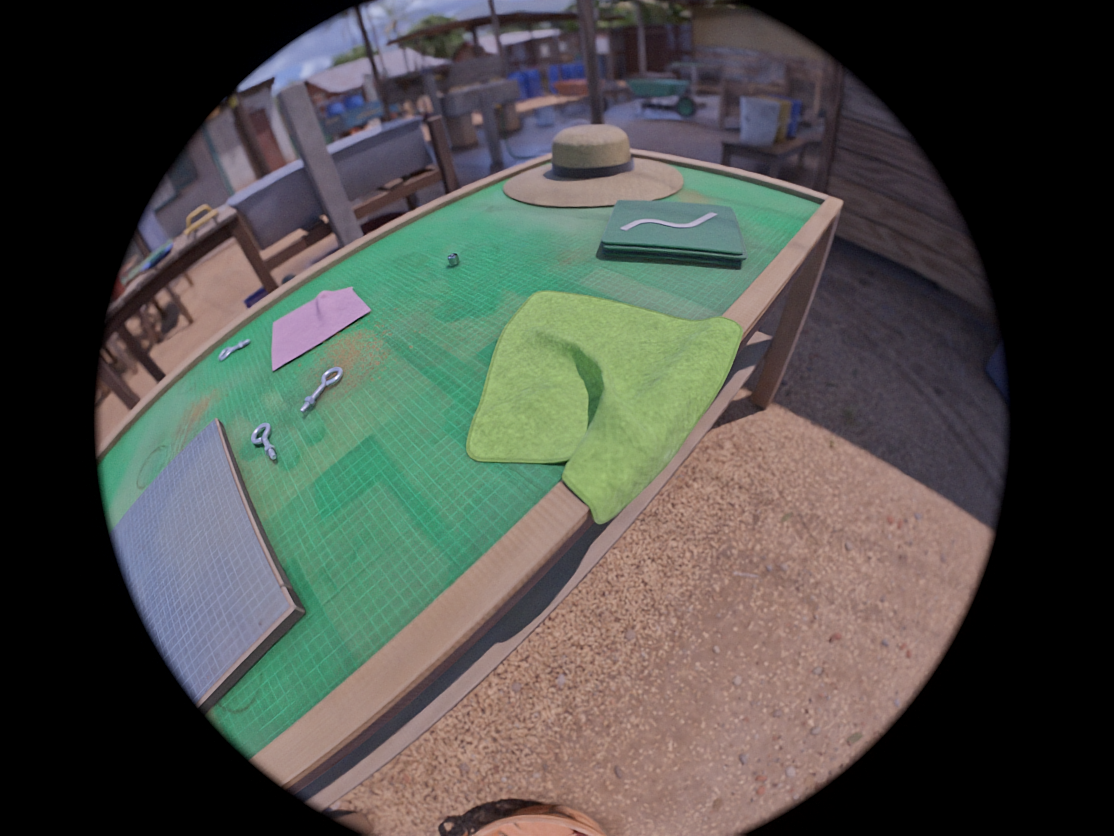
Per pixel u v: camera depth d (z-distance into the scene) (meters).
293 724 0.202
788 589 0.816
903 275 1.594
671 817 0.533
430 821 0.562
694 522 0.973
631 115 4.811
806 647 0.717
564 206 0.725
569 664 0.792
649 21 9.659
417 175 1.871
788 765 0.552
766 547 0.895
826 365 1.253
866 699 0.593
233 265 3.133
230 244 3.868
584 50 1.979
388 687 0.222
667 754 0.631
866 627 0.704
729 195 0.712
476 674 0.591
